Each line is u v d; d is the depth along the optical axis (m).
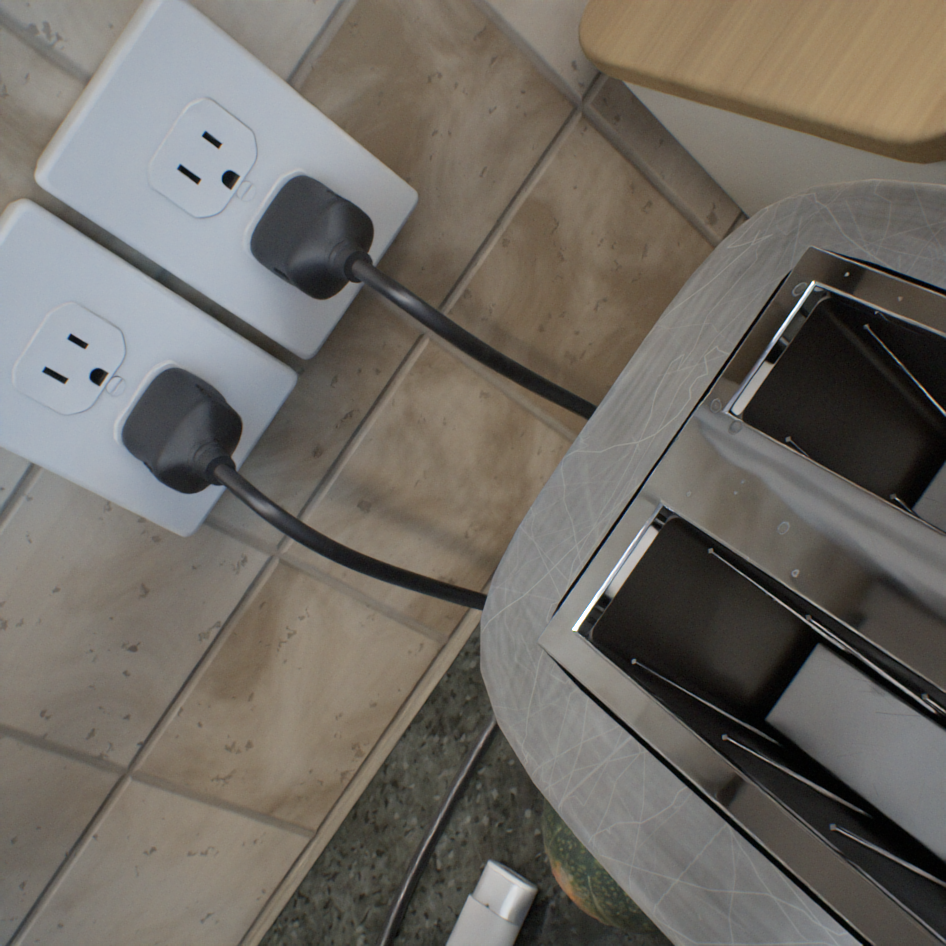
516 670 0.291
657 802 0.253
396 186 0.454
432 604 0.561
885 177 0.385
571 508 0.300
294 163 0.431
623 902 0.424
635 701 0.265
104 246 0.427
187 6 0.394
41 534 0.455
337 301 0.460
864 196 0.282
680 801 0.250
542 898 0.493
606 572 0.284
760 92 0.389
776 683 0.329
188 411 0.416
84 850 0.517
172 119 0.405
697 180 0.545
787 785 0.270
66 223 0.404
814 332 0.286
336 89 0.447
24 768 0.488
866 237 0.277
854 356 0.296
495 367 0.412
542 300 0.528
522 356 0.534
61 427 0.425
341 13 0.438
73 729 0.492
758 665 0.322
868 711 0.309
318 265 0.413
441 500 0.541
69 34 0.396
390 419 0.512
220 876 0.559
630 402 0.302
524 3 0.472
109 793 0.512
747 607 0.311
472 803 0.535
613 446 0.300
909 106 0.349
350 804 0.577
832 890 0.222
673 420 0.291
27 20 0.389
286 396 0.465
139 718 0.506
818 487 0.258
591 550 0.291
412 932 0.527
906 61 0.356
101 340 0.420
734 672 0.318
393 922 0.530
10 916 0.511
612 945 0.466
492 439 0.542
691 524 0.275
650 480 0.287
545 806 0.454
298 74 0.438
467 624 0.574
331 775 0.569
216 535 0.492
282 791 0.558
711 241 0.562
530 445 0.554
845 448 0.307
